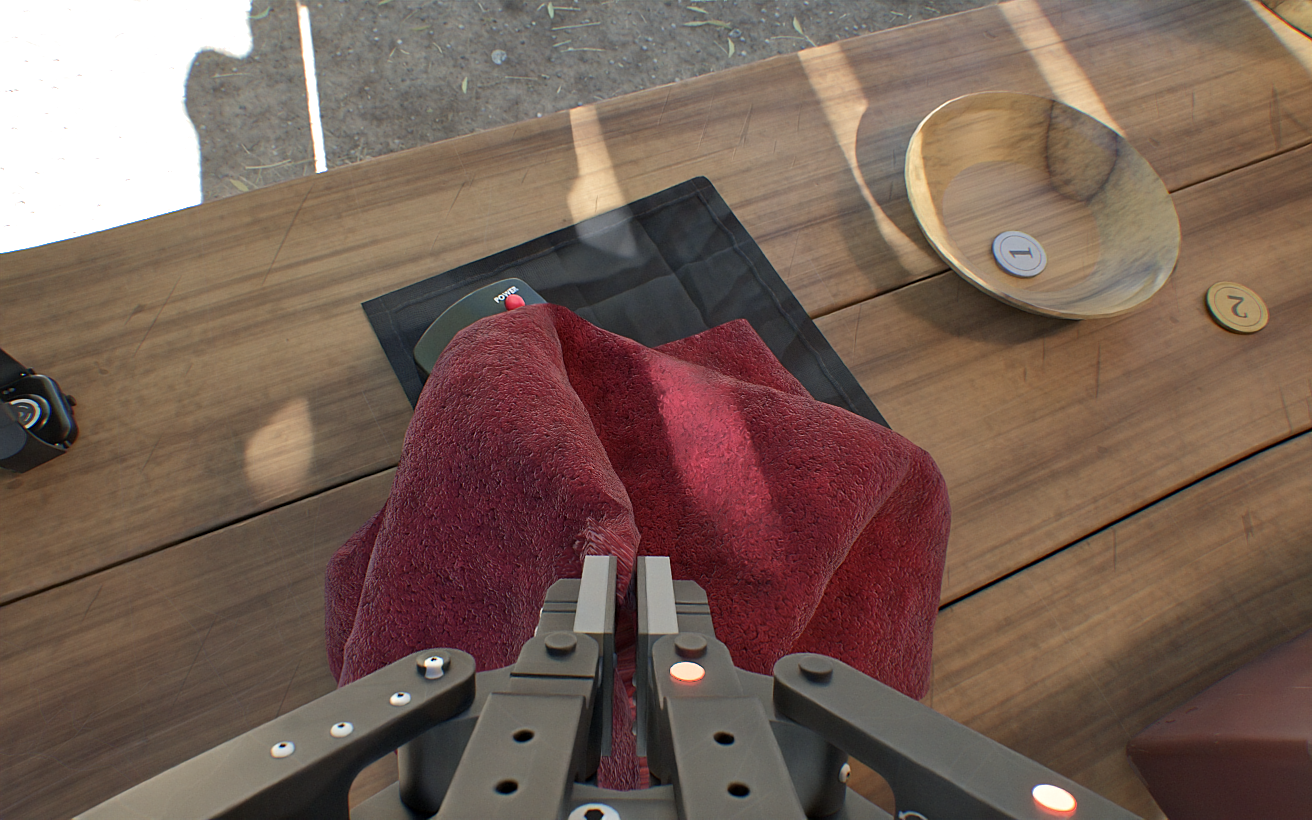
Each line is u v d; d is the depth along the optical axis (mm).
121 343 287
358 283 308
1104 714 264
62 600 248
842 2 1817
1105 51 411
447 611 207
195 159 1455
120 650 243
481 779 85
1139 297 316
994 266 336
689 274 323
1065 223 351
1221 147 388
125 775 229
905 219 348
